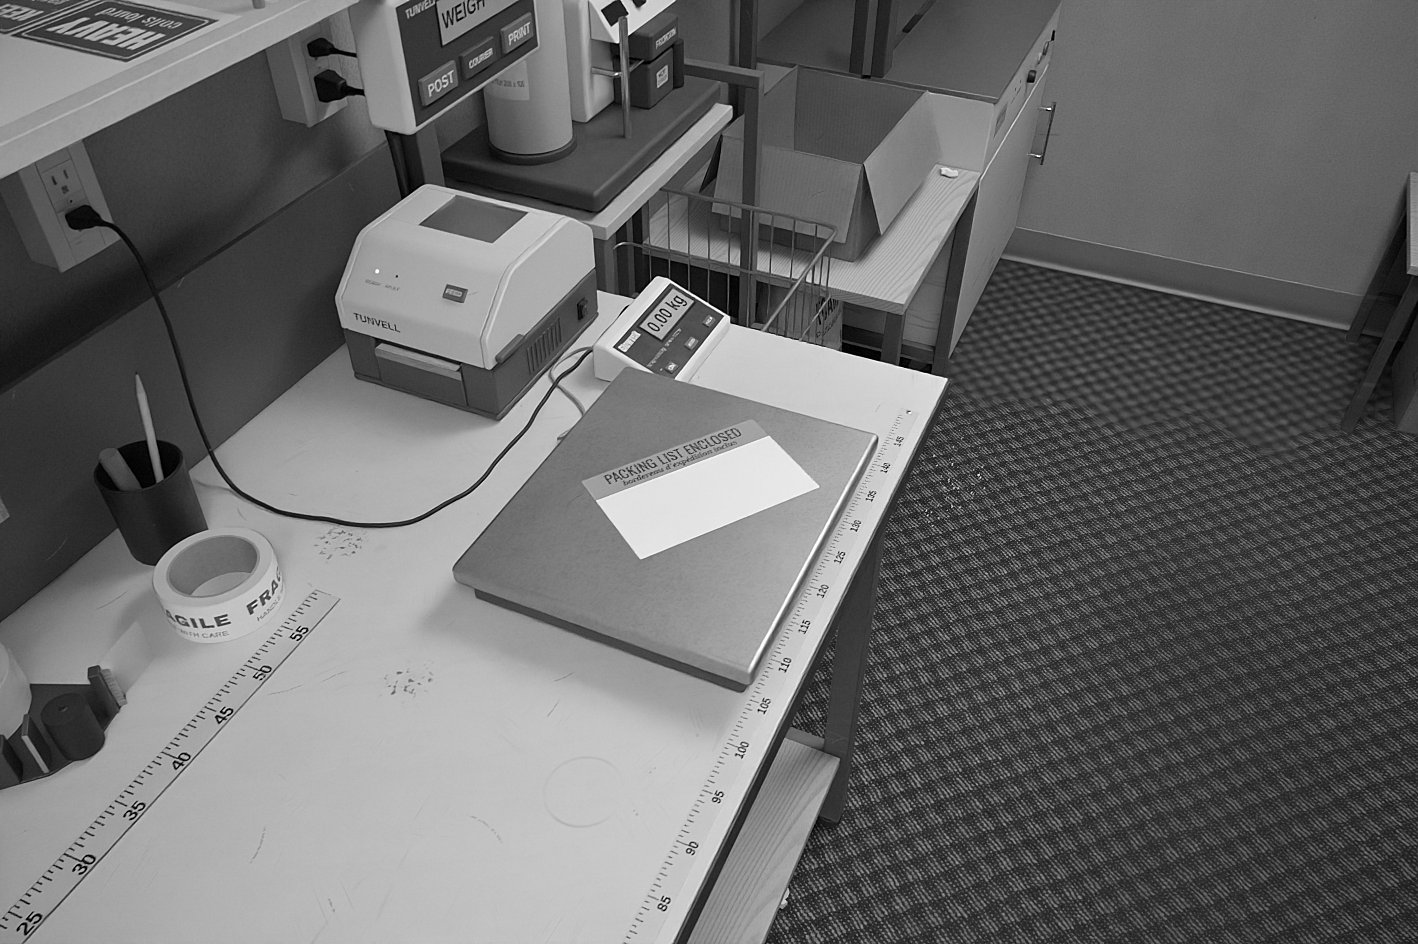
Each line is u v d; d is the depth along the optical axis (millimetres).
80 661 1035
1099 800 1967
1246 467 2630
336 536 1156
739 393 1341
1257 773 2011
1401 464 2640
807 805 1725
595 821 912
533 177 1493
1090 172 3090
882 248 2188
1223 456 2659
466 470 1234
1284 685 2157
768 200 2109
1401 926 1805
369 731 977
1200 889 1846
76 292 1136
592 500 1113
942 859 1880
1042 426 2741
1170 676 2171
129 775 945
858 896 1831
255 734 975
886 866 1870
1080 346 2994
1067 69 2956
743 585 1028
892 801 1961
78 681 1018
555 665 1032
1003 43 2545
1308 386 2864
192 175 1227
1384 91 2700
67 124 681
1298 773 2012
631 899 863
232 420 1267
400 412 1310
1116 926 1798
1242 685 2156
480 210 1417
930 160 2276
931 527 2474
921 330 2730
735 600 1014
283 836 903
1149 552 2420
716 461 1157
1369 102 2726
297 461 1244
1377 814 1953
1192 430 2731
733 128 2145
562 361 1386
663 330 1370
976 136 2390
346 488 1211
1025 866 1873
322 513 1182
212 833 905
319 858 888
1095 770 2012
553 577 1034
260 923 849
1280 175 2900
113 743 968
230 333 1228
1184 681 2162
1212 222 3038
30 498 1057
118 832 904
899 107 2303
